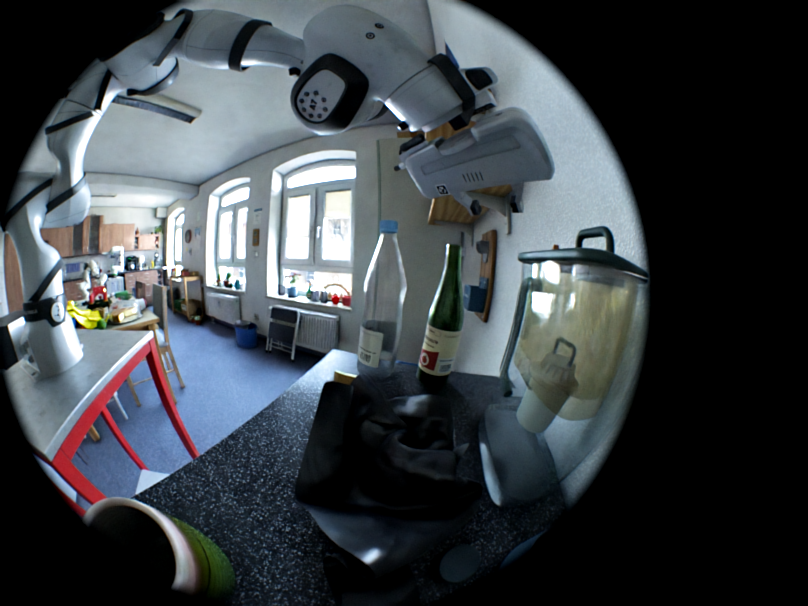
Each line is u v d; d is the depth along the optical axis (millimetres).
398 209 1077
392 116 1283
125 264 3088
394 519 71
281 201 2412
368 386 208
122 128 735
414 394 289
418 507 84
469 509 51
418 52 63
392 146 995
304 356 2223
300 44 120
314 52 91
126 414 802
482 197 383
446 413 163
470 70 56
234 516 87
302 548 65
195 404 1196
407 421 182
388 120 1362
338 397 172
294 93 136
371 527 64
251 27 66
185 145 1557
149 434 749
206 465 137
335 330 1958
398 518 72
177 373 1308
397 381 333
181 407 1115
